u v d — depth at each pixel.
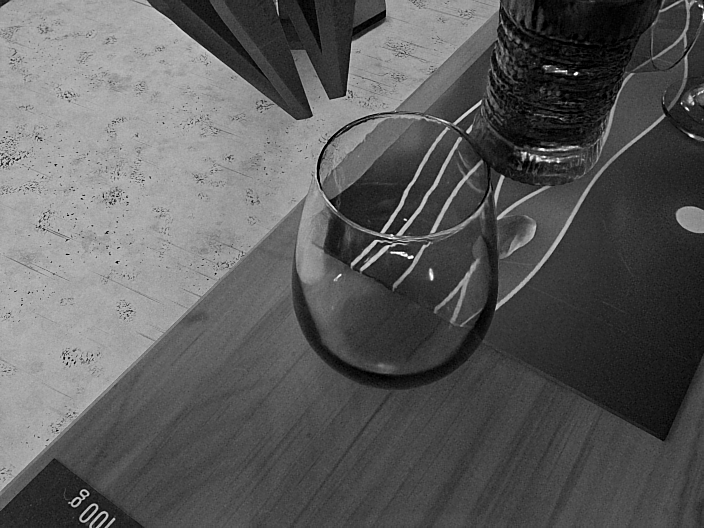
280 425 0.331
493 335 0.362
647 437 0.333
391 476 0.318
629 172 0.440
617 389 0.345
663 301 0.379
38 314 0.524
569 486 0.318
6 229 0.573
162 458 0.320
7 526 0.297
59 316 0.523
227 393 0.341
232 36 0.276
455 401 0.342
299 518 0.305
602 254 0.398
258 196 0.605
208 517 0.304
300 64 0.721
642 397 0.343
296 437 0.328
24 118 0.657
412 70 0.721
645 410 0.339
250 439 0.326
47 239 0.568
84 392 0.486
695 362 0.356
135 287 0.542
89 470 0.315
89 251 0.562
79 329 0.517
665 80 0.499
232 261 0.561
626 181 0.435
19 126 0.650
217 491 0.311
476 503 0.311
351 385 0.345
